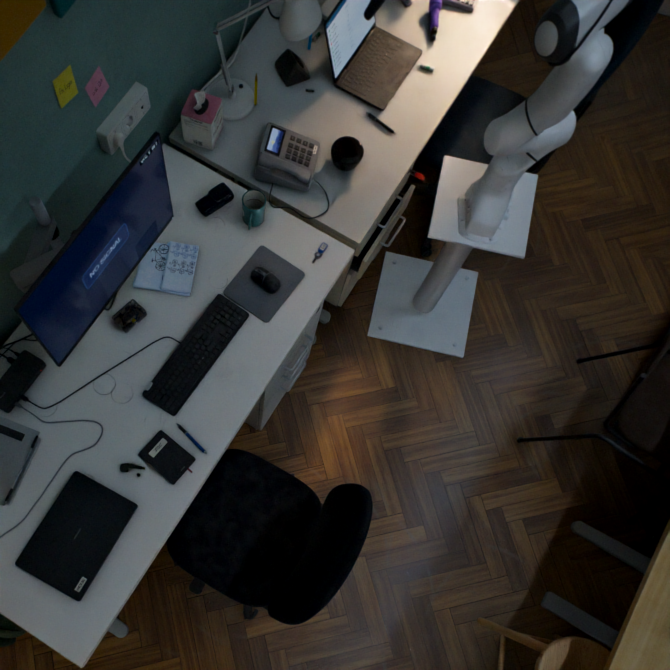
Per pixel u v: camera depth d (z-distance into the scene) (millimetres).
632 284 2944
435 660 2469
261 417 2478
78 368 1973
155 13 1876
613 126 3169
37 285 1489
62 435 1913
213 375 1982
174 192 2155
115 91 1888
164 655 2441
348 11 2187
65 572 1786
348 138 2160
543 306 2900
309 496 2135
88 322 1827
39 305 1544
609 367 2829
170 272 2058
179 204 2144
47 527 1818
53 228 1802
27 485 1869
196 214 2135
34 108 1629
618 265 2969
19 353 1962
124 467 1869
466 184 2197
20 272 1695
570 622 2497
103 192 2116
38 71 1580
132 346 1999
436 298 2726
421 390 2771
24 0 1421
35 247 1762
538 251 2977
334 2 2355
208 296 2055
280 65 2277
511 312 2888
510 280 2931
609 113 3188
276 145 2153
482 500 2648
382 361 2803
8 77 1508
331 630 2486
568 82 1603
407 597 2530
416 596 2533
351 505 1682
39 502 1856
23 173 1717
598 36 1552
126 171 1580
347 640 2478
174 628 2470
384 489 2646
